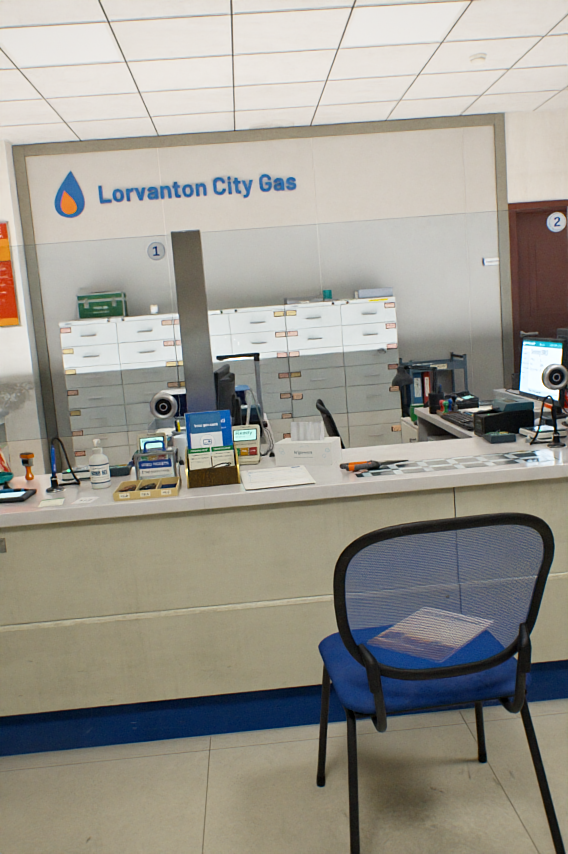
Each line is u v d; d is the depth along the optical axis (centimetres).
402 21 415.2
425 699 173.3
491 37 450.8
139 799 219.4
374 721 174.0
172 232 253.4
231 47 432.5
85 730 247.3
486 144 636.1
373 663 164.6
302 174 630.8
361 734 244.2
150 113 553.2
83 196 621.8
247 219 633.1
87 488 258.5
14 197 609.3
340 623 167.4
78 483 263.8
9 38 396.3
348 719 178.0
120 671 240.5
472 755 228.2
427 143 633.2
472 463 249.7
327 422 323.4
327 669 192.6
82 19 379.3
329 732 246.8
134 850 198.1
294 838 197.9
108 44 415.3
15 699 239.7
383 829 198.7
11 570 235.5
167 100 525.8
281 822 204.6
